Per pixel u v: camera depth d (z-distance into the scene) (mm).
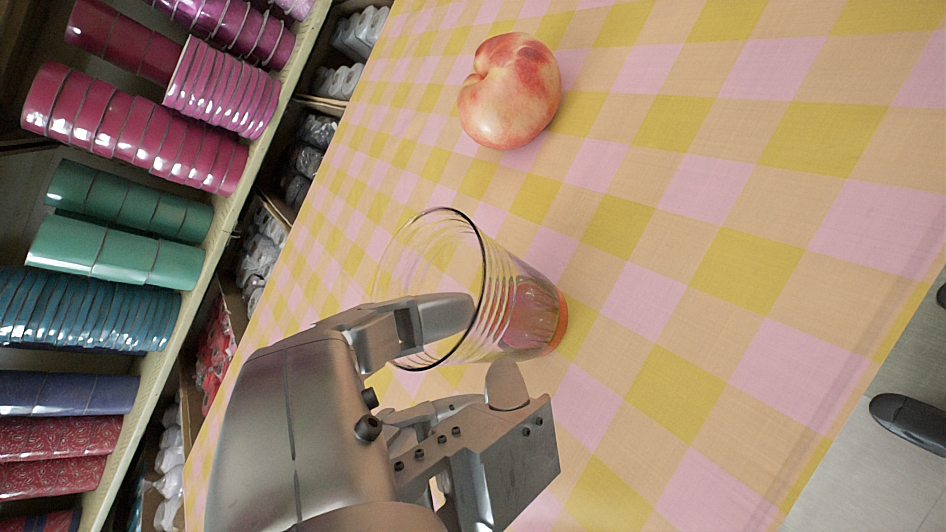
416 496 90
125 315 978
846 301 177
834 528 682
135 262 918
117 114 824
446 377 337
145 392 1082
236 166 990
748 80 233
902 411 649
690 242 230
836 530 680
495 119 294
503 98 288
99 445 1139
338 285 521
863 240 179
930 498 622
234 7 890
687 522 195
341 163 630
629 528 211
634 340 237
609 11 324
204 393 1125
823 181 195
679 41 272
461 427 111
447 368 339
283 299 640
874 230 177
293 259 659
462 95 308
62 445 1083
